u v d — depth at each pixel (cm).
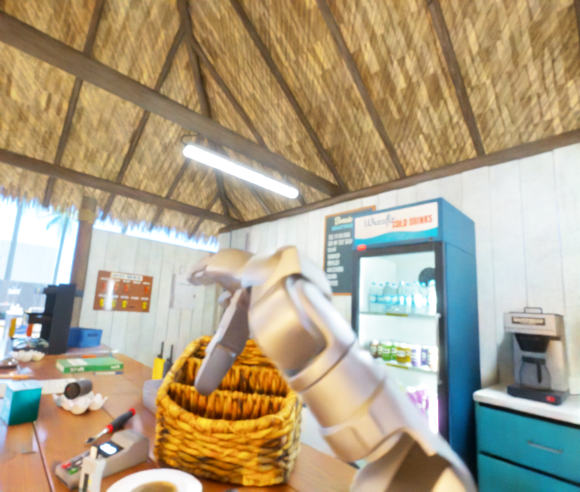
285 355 22.0
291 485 68.0
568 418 148.0
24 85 326.5
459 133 279.9
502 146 271.2
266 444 67.6
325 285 26.0
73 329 253.8
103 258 409.6
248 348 92.1
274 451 67.8
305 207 404.0
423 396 213.6
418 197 282.2
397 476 19.6
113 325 411.9
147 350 438.8
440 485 18.4
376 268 254.0
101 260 407.8
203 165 470.1
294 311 21.1
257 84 343.2
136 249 439.4
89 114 366.3
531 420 158.6
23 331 874.6
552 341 179.6
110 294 410.4
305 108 337.5
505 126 260.1
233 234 503.2
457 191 258.2
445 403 176.9
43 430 86.7
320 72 300.2
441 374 180.5
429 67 255.6
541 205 215.9
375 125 301.6
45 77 325.5
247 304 32.5
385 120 303.2
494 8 214.0
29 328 244.8
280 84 318.4
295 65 308.5
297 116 349.1
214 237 602.9
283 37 294.5
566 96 227.1
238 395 75.9
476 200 246.7
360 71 283.4
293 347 21.6
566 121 237.6
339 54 281.5
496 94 247.9
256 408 73.9
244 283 29.2
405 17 240.9
